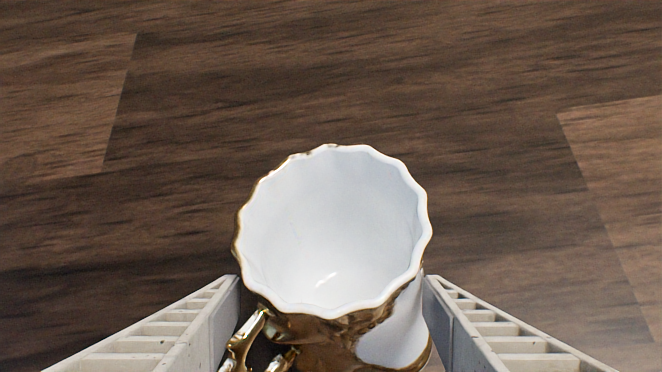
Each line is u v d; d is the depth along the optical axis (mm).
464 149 262
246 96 308
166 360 101
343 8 345
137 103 317
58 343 230
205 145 289
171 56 340
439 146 266
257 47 333
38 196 284
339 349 169
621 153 248
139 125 306
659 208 228
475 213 240
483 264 224
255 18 352
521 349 113
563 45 296
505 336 122
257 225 172
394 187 172
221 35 346
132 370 103
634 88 270
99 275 248
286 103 299
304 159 175
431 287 158
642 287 209
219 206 262
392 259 209
